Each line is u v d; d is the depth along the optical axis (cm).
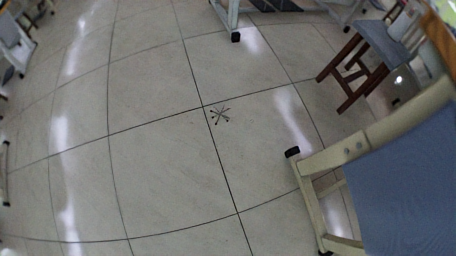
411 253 12.4
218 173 72.7
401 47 49.4
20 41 125.2
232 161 74.8
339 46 106.4
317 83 91.6
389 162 21.3
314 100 87.2
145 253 58.2
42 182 64.6
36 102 84.3
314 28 112.0
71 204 62.8
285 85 89.9
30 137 74.1
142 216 64.5
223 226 64.6
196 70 92.0
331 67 78.4
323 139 79.1
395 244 17.4
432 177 11.7
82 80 90.1
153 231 62.4
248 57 96.3
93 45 102.2
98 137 76.7
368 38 49.0
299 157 69.5
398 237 17.1
